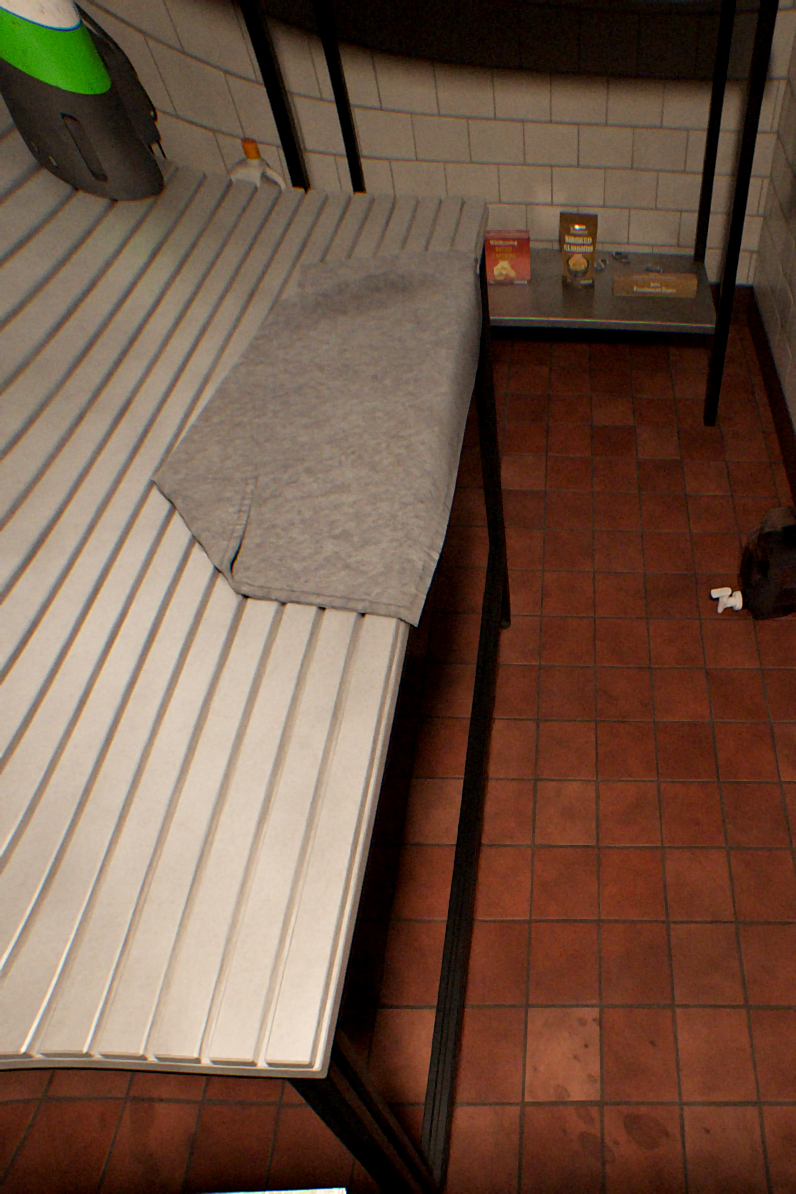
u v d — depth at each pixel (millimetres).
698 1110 1270
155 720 619
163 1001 503
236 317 978
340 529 746
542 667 1792
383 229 1141
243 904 547
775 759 1674
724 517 2116
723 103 2270
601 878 1496
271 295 1012
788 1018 1361
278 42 2209
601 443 2279
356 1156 705
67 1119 1218
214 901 534
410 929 1423
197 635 669
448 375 903
